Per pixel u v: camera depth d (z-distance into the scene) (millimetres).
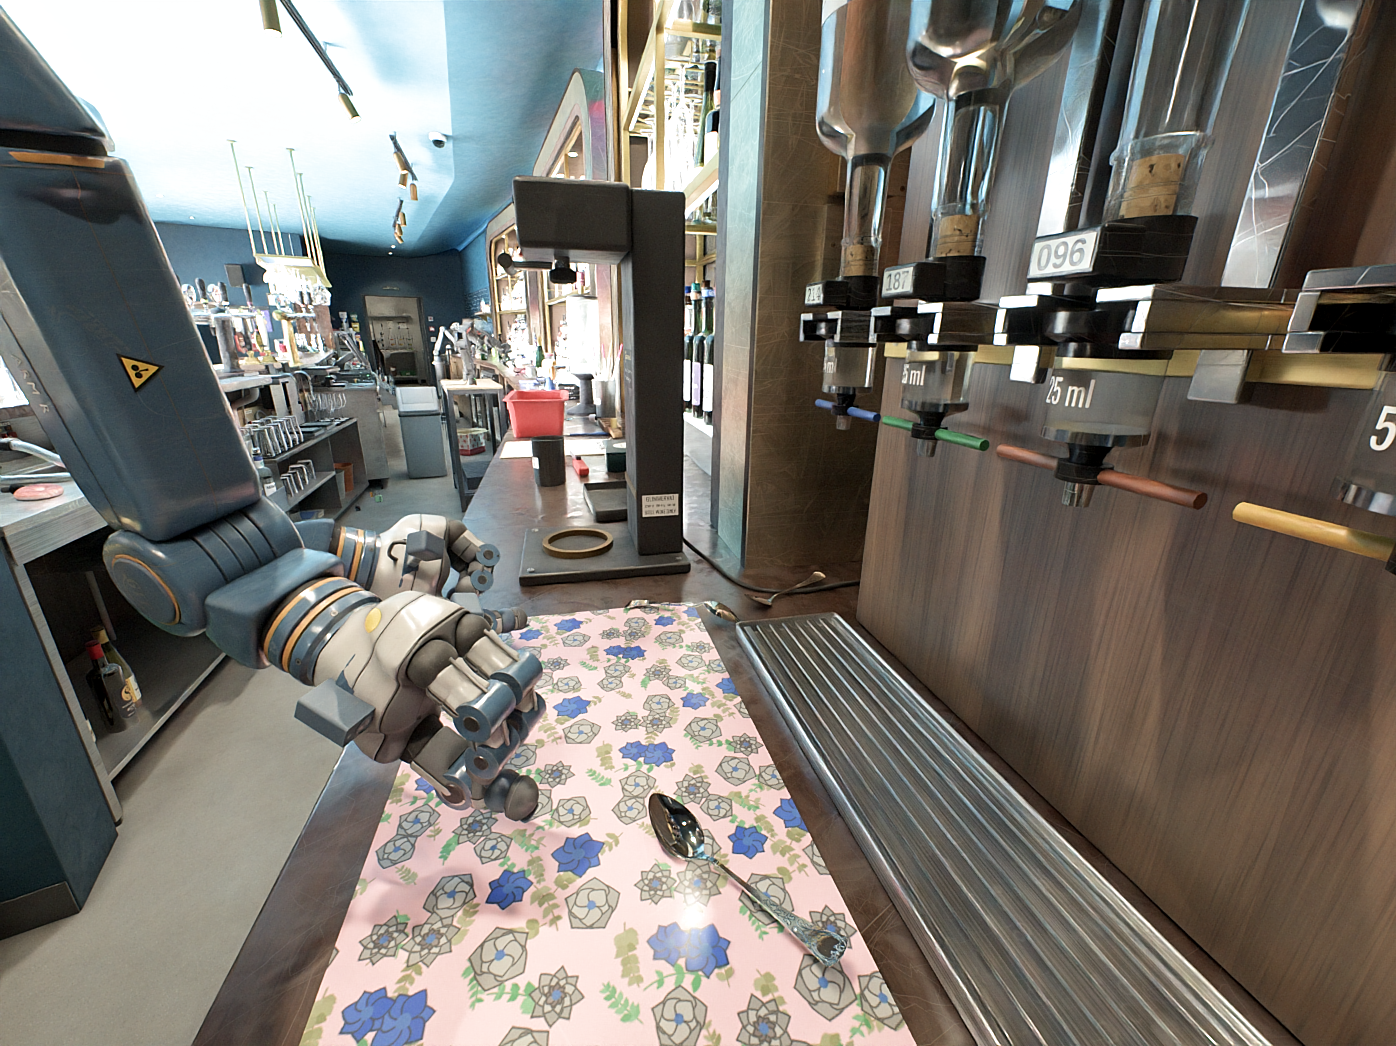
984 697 442
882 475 564
